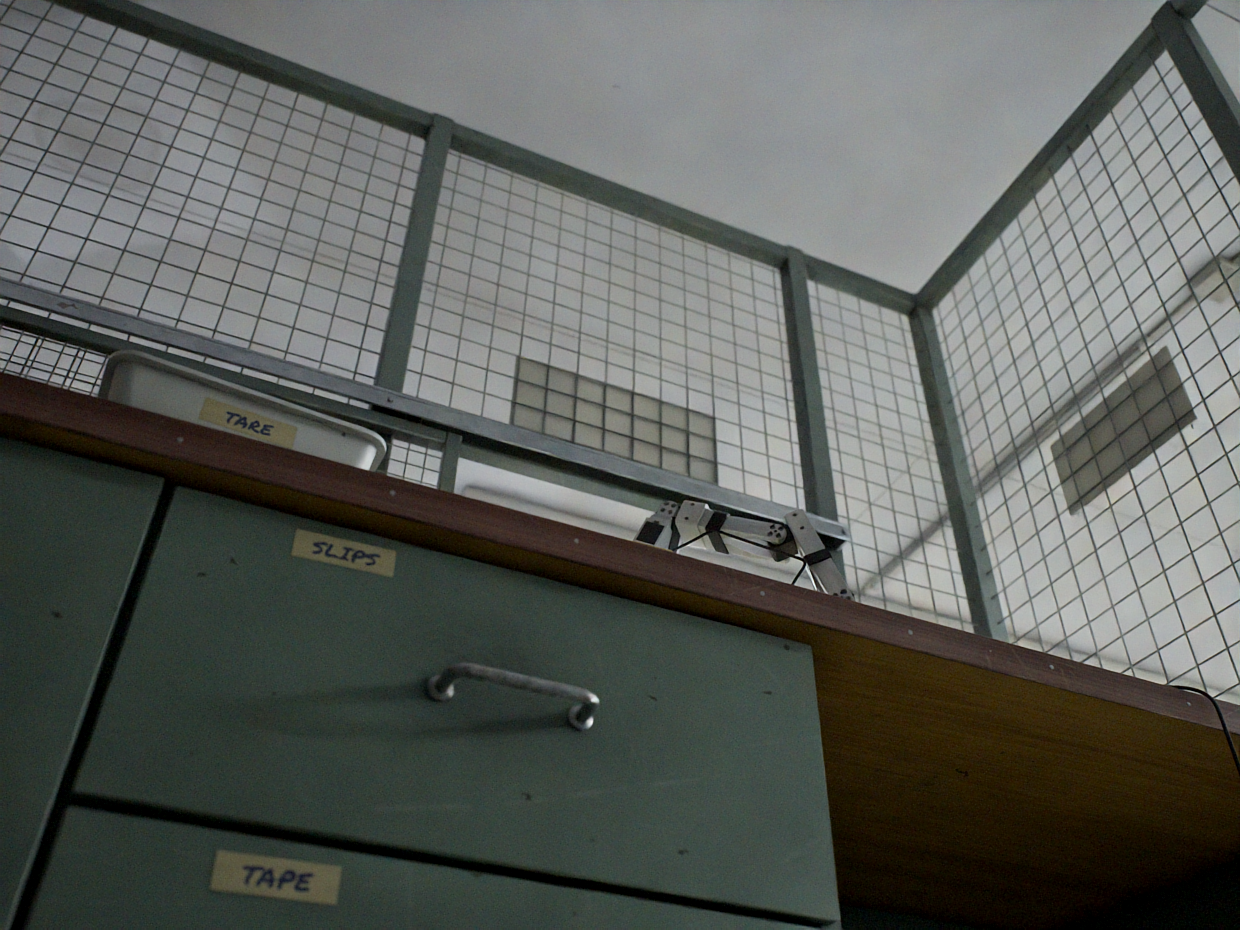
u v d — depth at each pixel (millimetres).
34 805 609
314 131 2221
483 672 727
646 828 751
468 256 2462
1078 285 2500
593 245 2433
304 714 700
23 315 1422
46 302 1435
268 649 716
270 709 693
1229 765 1092
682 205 2347
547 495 3119
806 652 901
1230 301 2530
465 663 728
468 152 2078
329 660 728
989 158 2246
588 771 758
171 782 645
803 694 874
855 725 1038
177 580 718
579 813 738
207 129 2222
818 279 2303
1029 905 1413
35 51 2096
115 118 2205
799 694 872
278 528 770
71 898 590
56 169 2301
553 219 2380
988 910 1430
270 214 2381
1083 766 1098
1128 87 1954
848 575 3402
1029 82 2115
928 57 2078
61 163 2289
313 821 664
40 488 716
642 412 1856
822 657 943
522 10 2019
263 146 2250
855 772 1117
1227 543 3246
